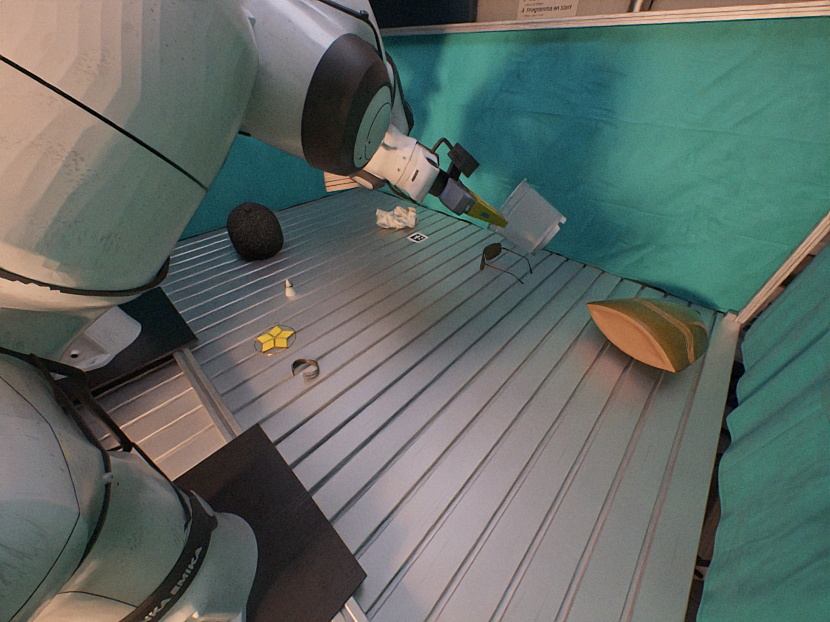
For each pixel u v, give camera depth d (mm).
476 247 1086
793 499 344
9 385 159
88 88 131
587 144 852
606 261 957
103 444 534
